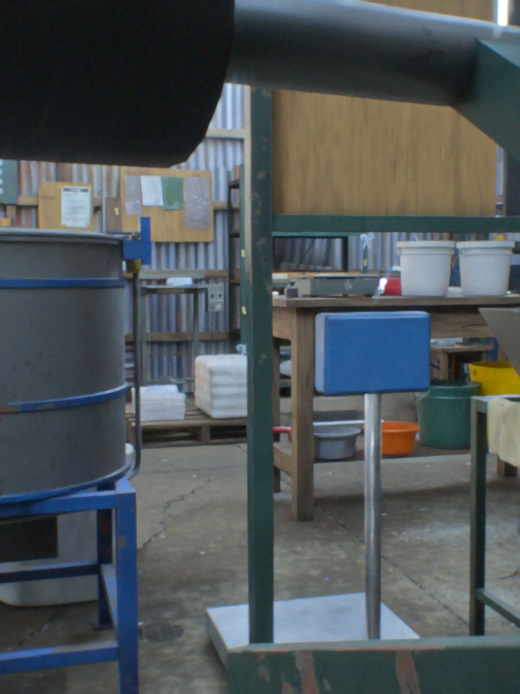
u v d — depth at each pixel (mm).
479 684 299
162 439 5035
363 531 3203
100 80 147
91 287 1819
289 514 3437
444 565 2825
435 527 3250
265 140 1521
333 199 1597
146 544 3063
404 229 1607
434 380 3810
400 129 1620
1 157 164
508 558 2893
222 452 4660
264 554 1574
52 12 138
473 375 3728
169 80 152
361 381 1677
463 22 202
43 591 2482
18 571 2282
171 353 6725
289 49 178
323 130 1583
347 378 1669
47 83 144
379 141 1612
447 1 1626
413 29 192
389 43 188
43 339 1738
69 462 1791
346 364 1667
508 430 2024
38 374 1736
